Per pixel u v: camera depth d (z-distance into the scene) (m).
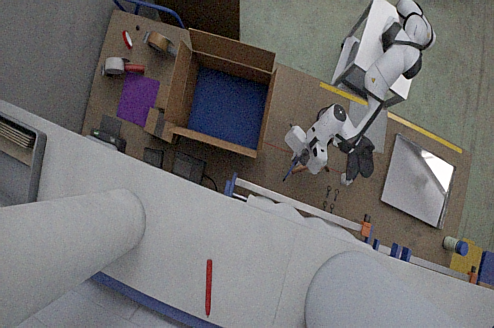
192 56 1.488
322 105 1.719
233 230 0.856
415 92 2.622
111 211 0.654
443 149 1.718
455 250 1.566
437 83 2.622
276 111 1.719
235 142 1.690
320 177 1.716
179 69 1.376
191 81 1.575
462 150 1.718
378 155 1.717
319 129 1.316
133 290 0.874
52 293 0.410
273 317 0.854
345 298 0.617
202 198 0.856
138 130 1.718
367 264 0.720
